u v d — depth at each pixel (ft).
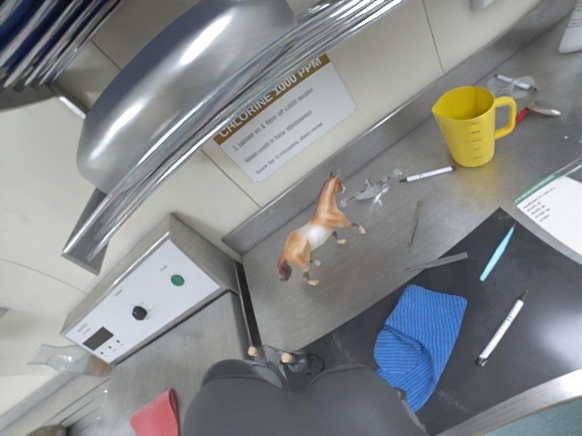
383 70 1.834
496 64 1.982
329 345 1.509
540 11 1.801
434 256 1.474
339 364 1.402
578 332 0.885
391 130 2.122
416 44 1.756
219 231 2.296
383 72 1.845
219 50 0.675
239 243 2.372
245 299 2.198
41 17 0.756
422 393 1.049
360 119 2.043
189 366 1.828
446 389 1.019
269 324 1.850
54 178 1.553
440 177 1.752
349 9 0.838
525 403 0.860
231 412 0.204
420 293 1.355
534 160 1.373
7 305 2.049
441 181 1.730
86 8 0.909
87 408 2.465
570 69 1.581
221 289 2.094
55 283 2.064
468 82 2.024
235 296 2.118
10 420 3.150
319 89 1.798
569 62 1.618
